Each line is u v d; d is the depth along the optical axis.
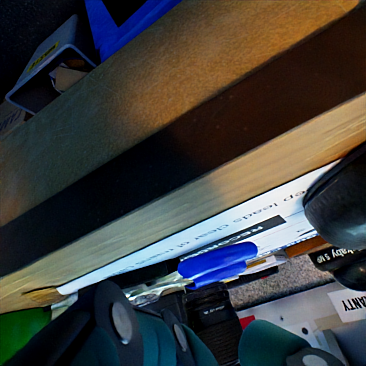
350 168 0.088
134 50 0.152
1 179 0.163
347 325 0.402
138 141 0.104
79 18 0.728
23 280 0.113
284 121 0.066
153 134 0.093
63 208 0.101
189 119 0.087
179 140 0.084
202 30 0.121
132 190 0.084
